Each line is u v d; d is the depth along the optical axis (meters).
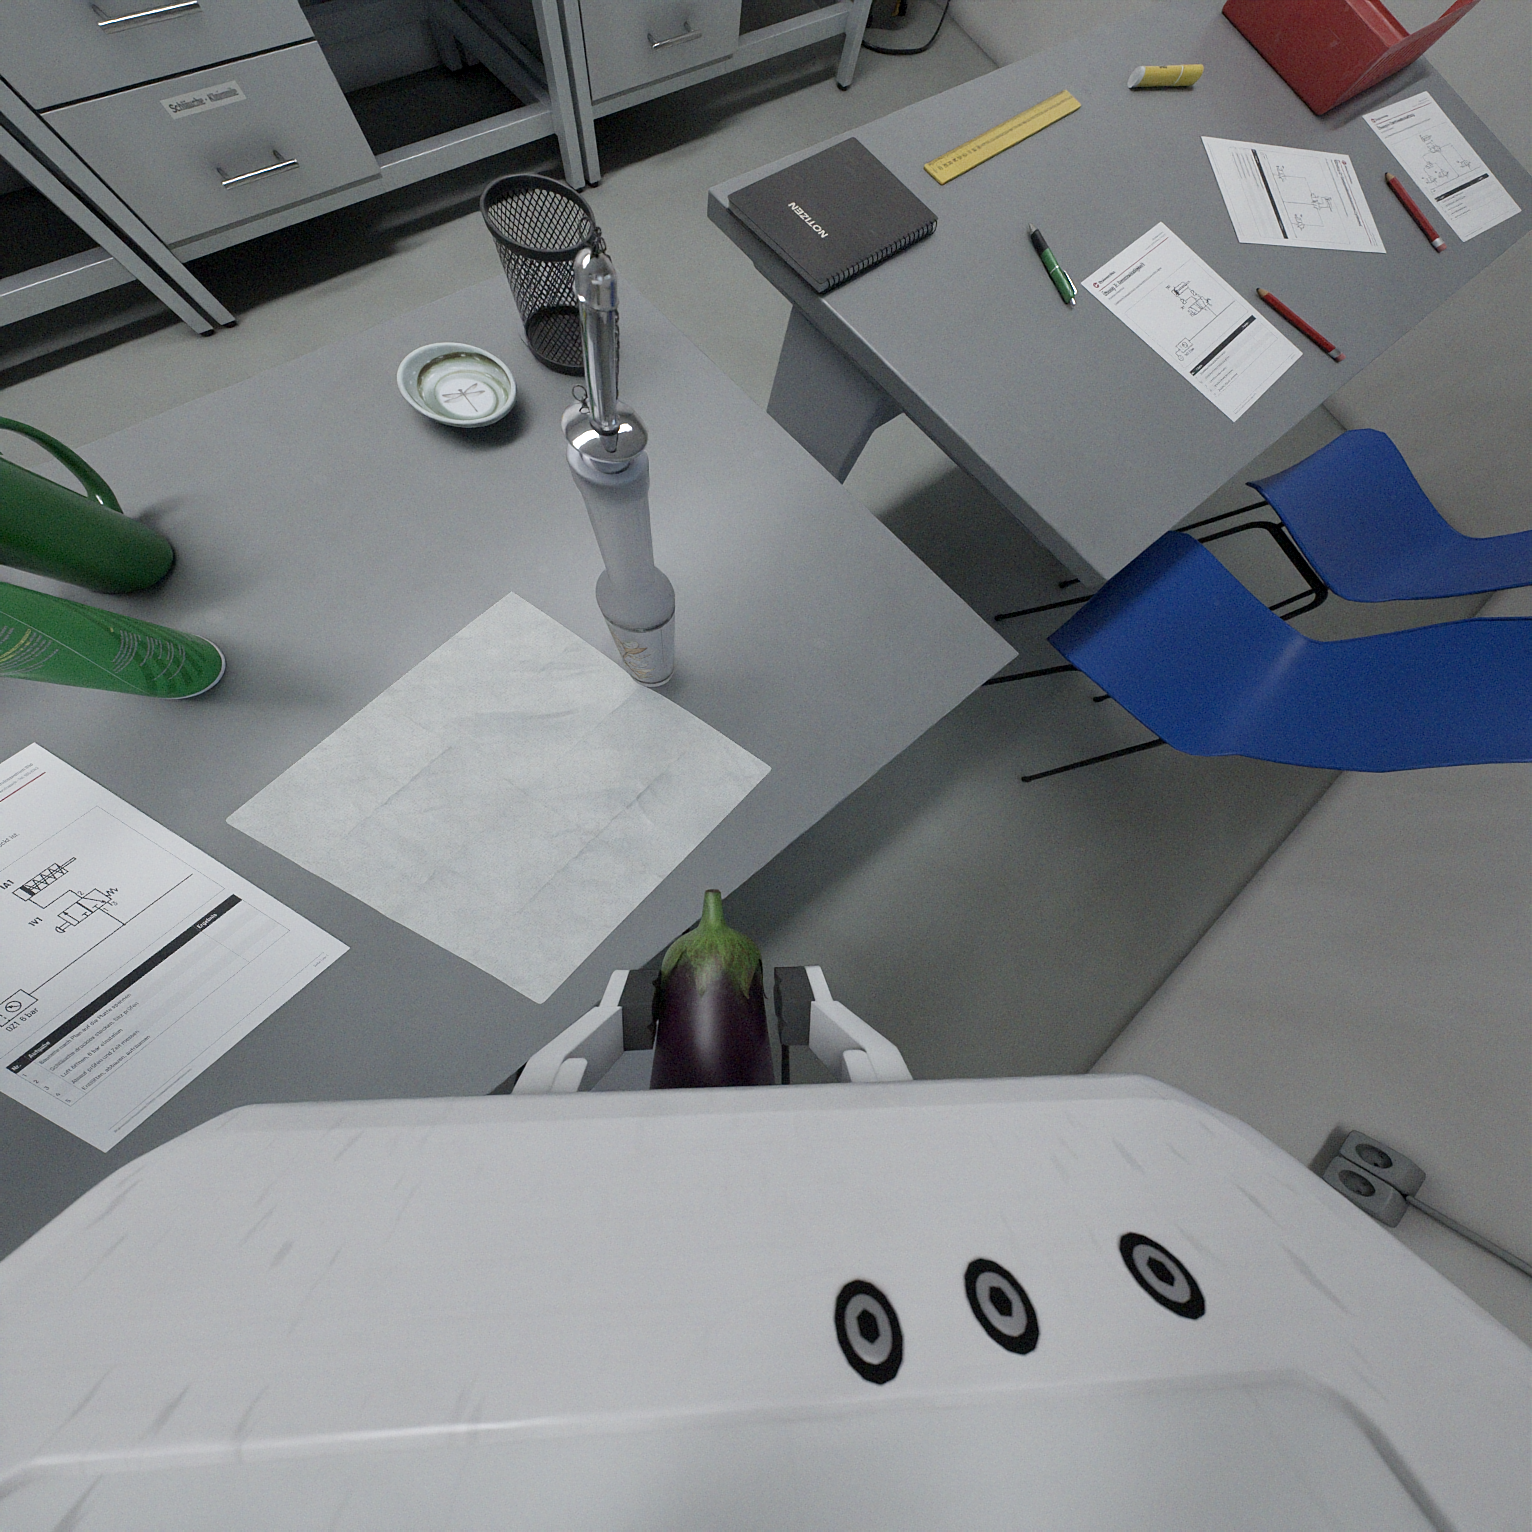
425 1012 0.322
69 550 0.275
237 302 1.043
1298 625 1.498
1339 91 0.607
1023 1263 0.056
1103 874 1.260
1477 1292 0.644
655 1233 0.059
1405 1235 0.715
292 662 0.334
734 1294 0.053
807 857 1.121
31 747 0.301
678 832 0.366
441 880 0.333
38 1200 0.276
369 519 0.355
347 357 0.366
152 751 0.313
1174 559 0.833
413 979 0.323
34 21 0.652
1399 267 0.623
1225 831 1.349
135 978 0.296
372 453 0.361
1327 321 0.583
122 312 0.999
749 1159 0.068
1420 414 1.522
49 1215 0.276
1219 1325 0.051
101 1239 0.057
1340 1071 0.906
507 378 0.366
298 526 0.345
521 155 1.211
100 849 0.301
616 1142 0.070
